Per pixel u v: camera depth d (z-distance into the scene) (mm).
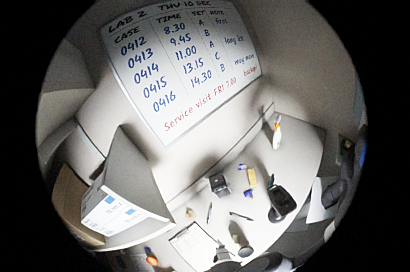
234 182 594
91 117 250
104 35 157
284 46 427
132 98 316
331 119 370
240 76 533
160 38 284
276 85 708
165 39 295
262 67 636
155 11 213
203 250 322
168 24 270
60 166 147
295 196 348
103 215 126
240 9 380
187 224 480
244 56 506
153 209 169
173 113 414
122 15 149
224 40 413
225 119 582
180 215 540
